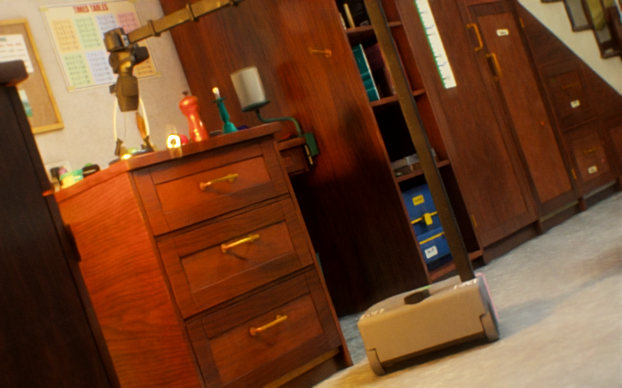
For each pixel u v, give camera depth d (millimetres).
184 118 4414
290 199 2945
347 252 4116
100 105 4095
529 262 3840
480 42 4561
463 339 2587
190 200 2668
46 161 3840
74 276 1315
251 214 2814
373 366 2647
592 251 3553
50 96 3908
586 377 1947
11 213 1267
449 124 4281
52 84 3948
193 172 2695
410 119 2666
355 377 2772
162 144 4284
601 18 7738
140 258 2569
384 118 4367
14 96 1316
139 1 4391
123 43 2820
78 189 2661
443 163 4175
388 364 2639
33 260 1273
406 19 4233
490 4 4790
